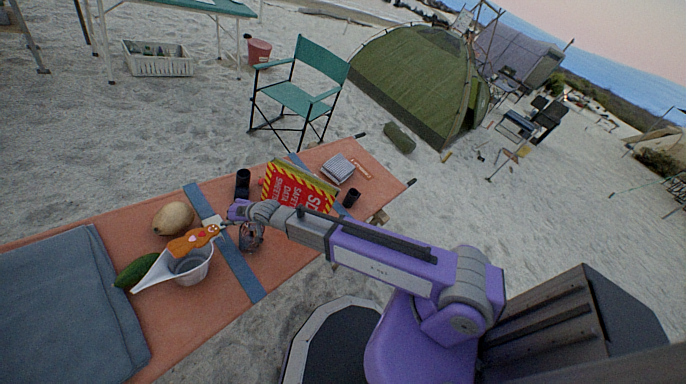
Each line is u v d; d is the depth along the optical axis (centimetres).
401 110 347.0
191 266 80.4
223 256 86.9
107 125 164.0
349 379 96.5
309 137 240.9
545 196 358.2
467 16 597.4
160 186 147.9
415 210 222.9
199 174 164.0
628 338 39.4
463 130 426.4
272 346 113.6
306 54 206.7
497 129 512.7
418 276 53.6
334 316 110.9
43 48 191.1
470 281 50.5
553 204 348.7
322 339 102.7
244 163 185.7
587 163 600.4
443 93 319.4
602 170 607.8
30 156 132.2
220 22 359.8
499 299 48.2
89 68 194.8
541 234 277.2
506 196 311.1
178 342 66.6
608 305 43.6
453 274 52.8
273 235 99.7
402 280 56.3
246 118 224.8
